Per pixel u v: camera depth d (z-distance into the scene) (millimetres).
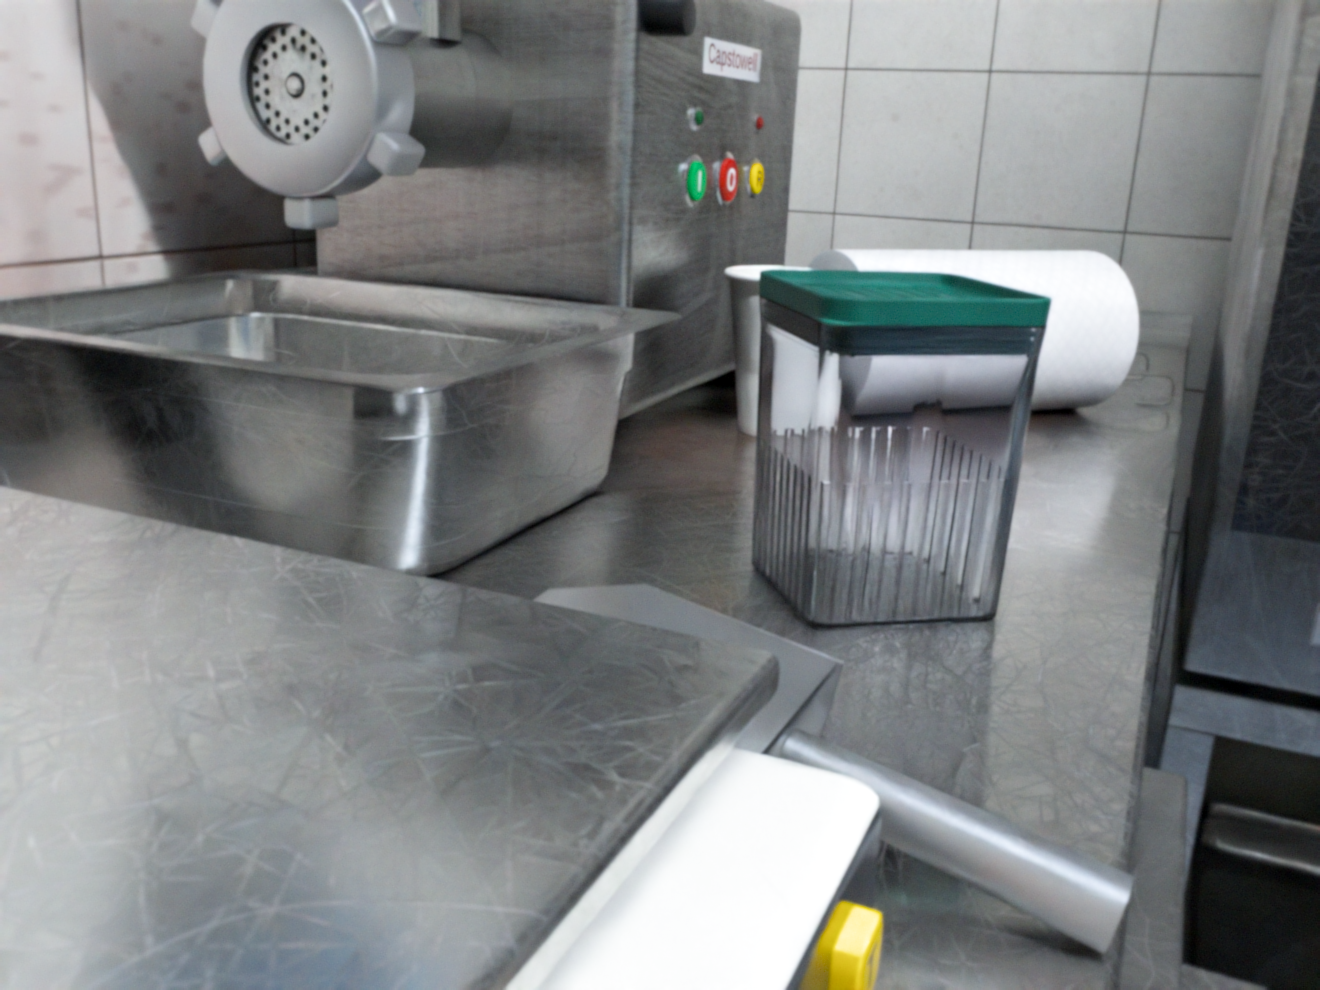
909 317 463
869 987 244
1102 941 300
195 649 269
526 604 303
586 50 699
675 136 762
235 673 258
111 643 270
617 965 202
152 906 181
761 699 269
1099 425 909
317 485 516
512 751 231
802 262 1781
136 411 546
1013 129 1615
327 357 780
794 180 1755
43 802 207
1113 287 896
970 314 468
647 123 722
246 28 607
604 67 697
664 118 743
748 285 793
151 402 537
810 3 1684
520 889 189
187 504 555
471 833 203
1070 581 574
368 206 789
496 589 534
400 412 492
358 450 500
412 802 212
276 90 618
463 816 208
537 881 191
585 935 210
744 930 213
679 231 792
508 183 742
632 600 401
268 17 600
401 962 171
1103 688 460
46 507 361
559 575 554
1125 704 448
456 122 679
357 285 763
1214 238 1547
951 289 555
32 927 175
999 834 313
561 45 705
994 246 1662
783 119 947
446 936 177
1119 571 591
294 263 1011
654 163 740
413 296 746
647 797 217
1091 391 916
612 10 687
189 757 223
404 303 750
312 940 175
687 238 806
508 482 570
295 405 503
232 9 607
